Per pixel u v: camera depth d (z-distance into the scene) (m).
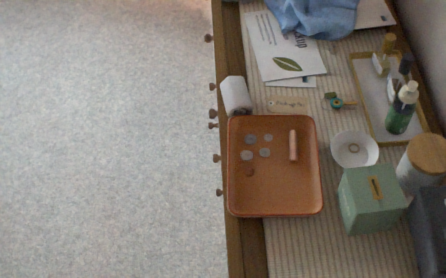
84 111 1.954
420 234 0.773
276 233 0.837
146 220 1.687
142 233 1.660
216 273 1.580
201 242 1.641
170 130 1.897
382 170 0.797
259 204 0.863
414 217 0.800
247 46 1.082
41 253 1.620
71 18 2.263
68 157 1.833
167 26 2.219
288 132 0.947
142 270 1.588
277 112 0.978
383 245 0.821
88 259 1.609
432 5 0.987
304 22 1.063
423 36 1.045
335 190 0.881
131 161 1.821
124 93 2.003
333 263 0.805
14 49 2.158
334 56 1.063
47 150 1.852
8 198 1.738
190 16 2.254
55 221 1.687
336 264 0.804
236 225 0.845
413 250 0.815
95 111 1.953
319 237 0.831
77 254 1.619
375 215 0.767
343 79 1.026
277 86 1.016
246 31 1.108
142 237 1.652
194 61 2.096
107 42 2.169
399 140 0.915
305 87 1.014
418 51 1.079
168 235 1.656
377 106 0.980
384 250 0.816
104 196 1.740
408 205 0.862
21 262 1.602
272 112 0.979
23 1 2.343
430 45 1.014
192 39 2.170
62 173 1.795
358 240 0.827
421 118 0.957
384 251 0.815
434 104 1.017
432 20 0.993
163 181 1.772
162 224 1.678
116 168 1.805
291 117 0.937
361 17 1.073
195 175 1.785
